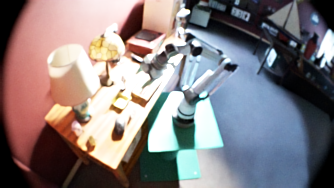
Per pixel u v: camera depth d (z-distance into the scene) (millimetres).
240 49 3380
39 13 424
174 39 1463
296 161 1485
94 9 796
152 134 901
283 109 2192
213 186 1267
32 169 571
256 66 2979
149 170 1301
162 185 1228
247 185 1278
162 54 584
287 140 1740
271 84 2632
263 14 3811
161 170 1320
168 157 1337
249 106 2100
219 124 1804
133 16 1302
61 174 914
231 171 1393
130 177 1230
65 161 964
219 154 1526
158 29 1418
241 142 1660
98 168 1217
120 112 810
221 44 3330
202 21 3729
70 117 719
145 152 1422
